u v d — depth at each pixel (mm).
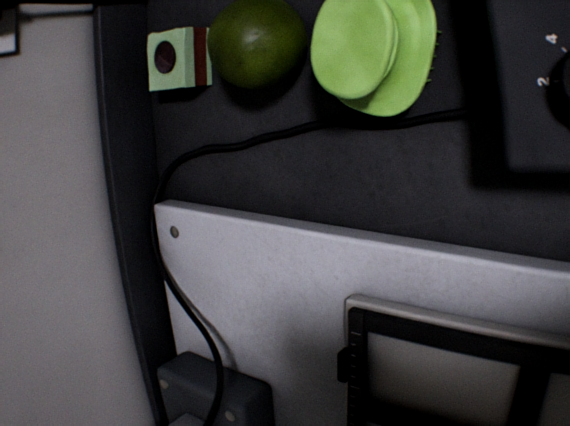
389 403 373
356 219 396
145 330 526
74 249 458
